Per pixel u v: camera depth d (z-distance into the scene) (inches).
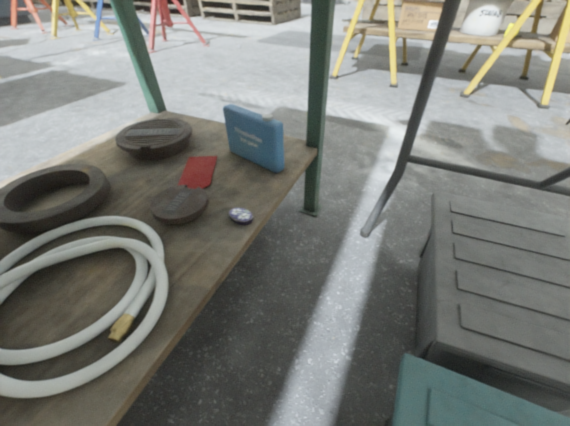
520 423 12.35
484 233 21.13
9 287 15.37
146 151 25.81
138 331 13.51
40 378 12.46
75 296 15.55
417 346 22.08
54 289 15.86
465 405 12.70
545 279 18.05
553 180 18.88
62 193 22.46
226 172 25.23
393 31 66.84
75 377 11.97
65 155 26.89
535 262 19.10
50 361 13.00
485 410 12.69
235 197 22.52
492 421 12.27
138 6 180.73
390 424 16.09
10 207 19.84
